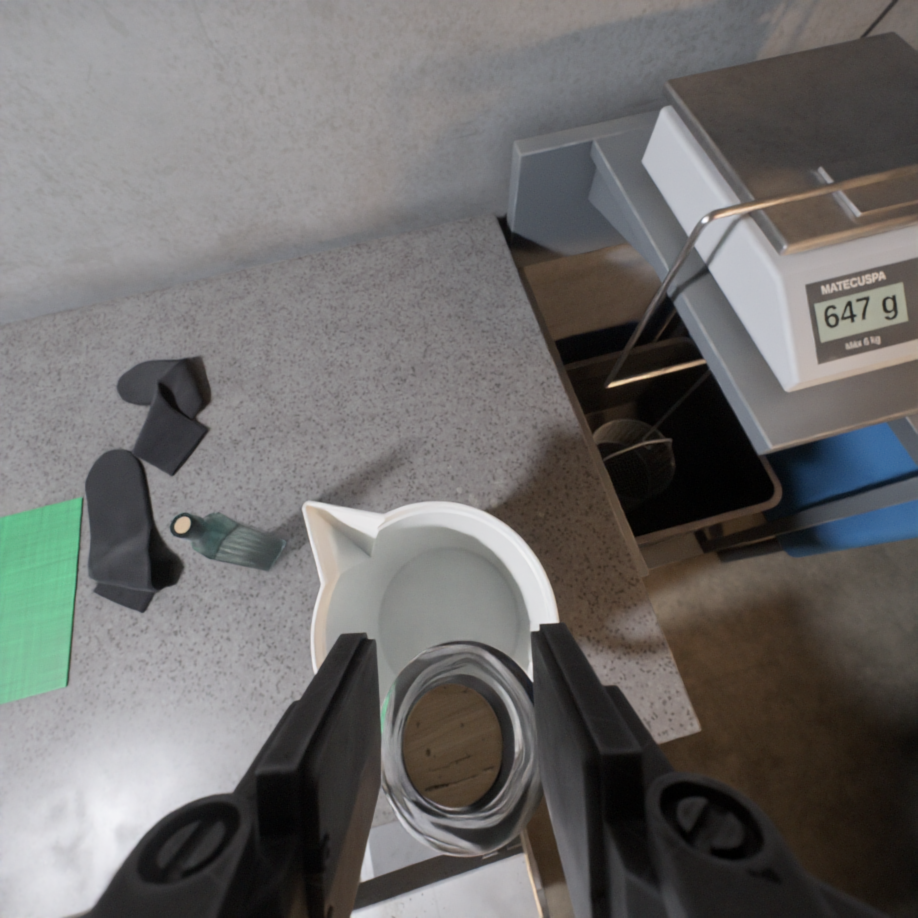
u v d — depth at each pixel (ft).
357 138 1.752
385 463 1.652
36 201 1.669
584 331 3.537
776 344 1.263
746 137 1.287
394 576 1.477
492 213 2.118
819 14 1.761
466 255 2.024
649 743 0.203
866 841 3.365
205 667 1.414
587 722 0.182
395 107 1.683
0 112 1.407
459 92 1.691
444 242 2.061
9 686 1.414
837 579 4.080
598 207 1.996
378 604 1.413
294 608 1.469
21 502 1.662
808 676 3.796
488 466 1.628
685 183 1.465
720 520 2.668
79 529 1.605
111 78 1.399
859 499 2.283
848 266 1.215
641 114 1.845
